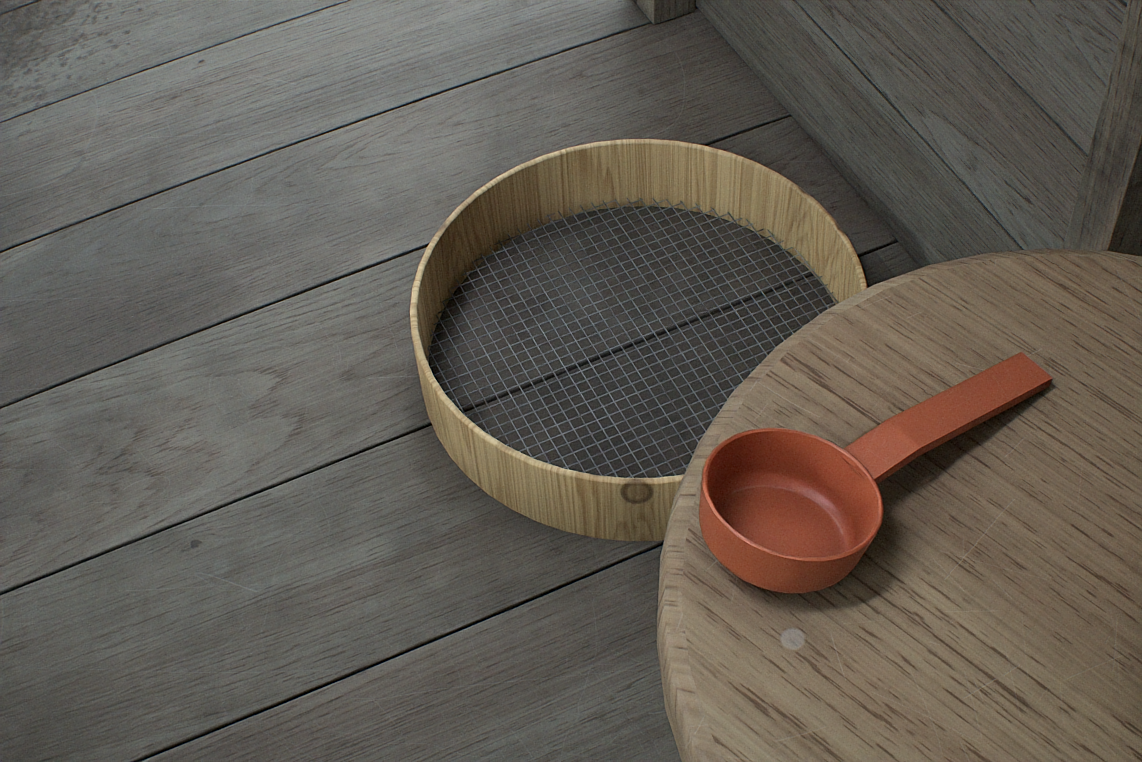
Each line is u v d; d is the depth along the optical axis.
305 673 1.005
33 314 1.208
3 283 1.231
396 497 1.088
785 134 1.297
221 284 1.218
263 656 1.014
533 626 1.021
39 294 1.221
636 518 1.036
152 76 1.380
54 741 0.979
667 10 1.382
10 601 1.046
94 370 1.172
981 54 0.995
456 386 1.146
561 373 1.154
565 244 1.229
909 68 1.088
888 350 0.576
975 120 1.033
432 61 1.372
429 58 1.374
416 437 1.119
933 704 0.486
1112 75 0.805
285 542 1.069
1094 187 0.860
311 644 1.019
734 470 0.530
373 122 1.326
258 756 0.969
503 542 1.062
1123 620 0.501
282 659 1.012
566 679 0.996
